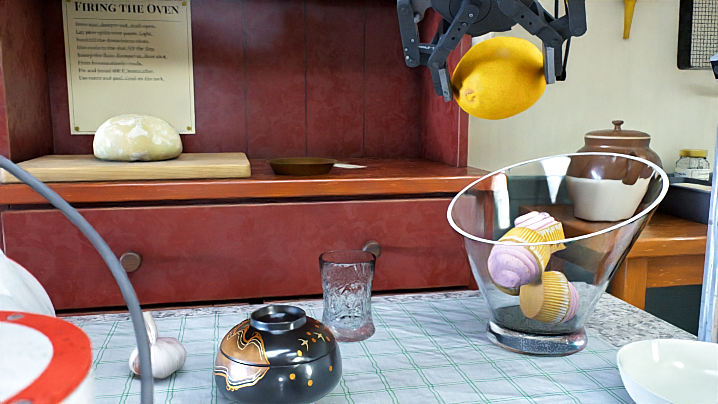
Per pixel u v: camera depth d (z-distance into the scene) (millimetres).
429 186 987
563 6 1407
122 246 907
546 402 596
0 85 964
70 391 166
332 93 1314
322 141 1325
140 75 1229
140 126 976
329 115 1319
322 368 555
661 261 1149
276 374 535
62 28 1190
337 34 1297
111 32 1206
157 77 1236
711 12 1485
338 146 1334
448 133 1179
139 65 1225
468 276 1026
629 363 624
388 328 794
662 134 1509
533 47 533
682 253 1108
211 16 1241
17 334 201
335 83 1312
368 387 628
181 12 1226
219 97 1268
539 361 692
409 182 979
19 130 1027
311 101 1307
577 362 690
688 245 1108
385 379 646
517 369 671
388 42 1321
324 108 1315
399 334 773
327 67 1303
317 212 958
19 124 1028
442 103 1208
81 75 1207
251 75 1274
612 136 1193
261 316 599
